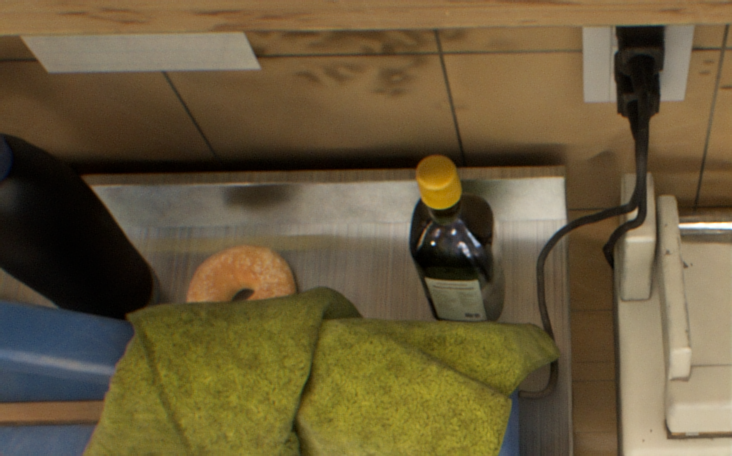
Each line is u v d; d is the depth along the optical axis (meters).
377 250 0.790
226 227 0.796
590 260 0.948
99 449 0.615
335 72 0.685
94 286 0.679
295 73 0.685
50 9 0.296
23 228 0.609
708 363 0.776
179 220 0.785
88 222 0.644
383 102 0.717
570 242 0.915
